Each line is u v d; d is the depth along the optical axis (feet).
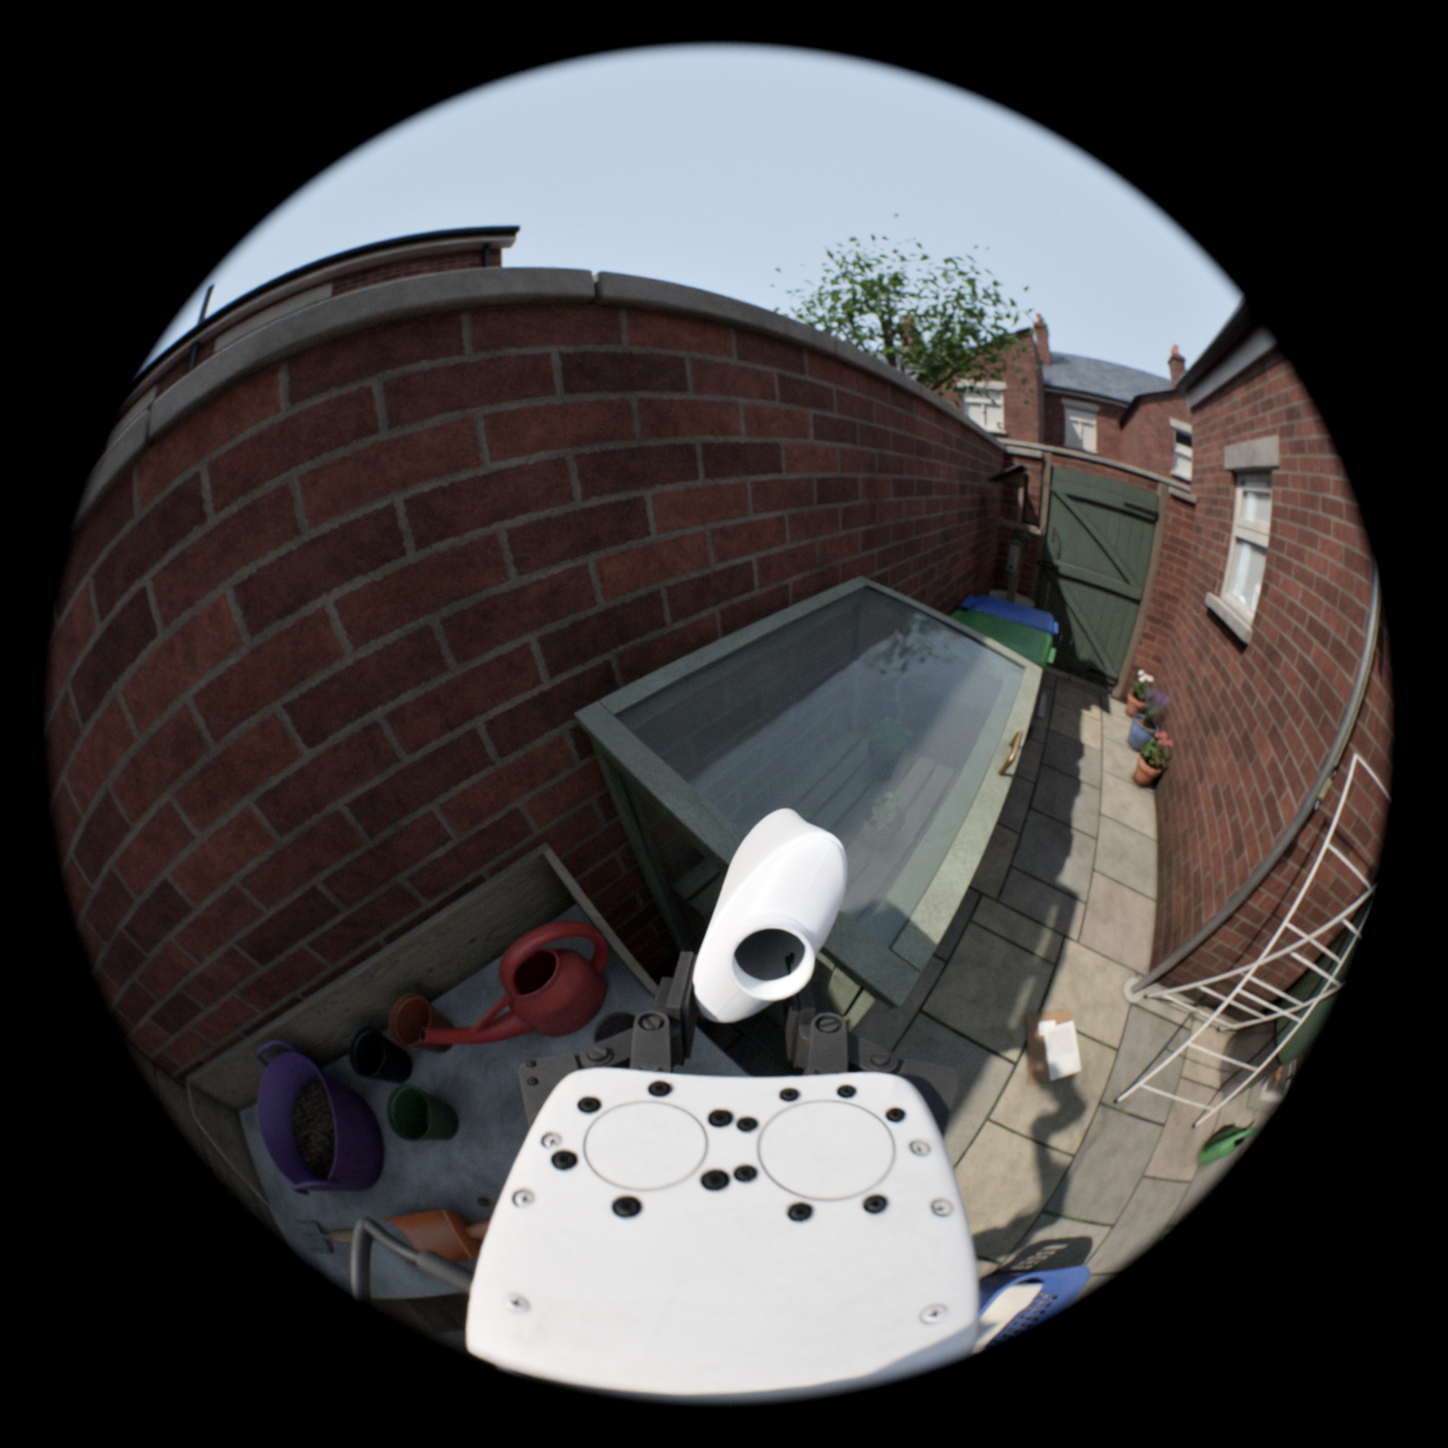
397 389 0.774
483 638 1.435
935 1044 3.098
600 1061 0.304
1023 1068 2.486
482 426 1.075
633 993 1.710
